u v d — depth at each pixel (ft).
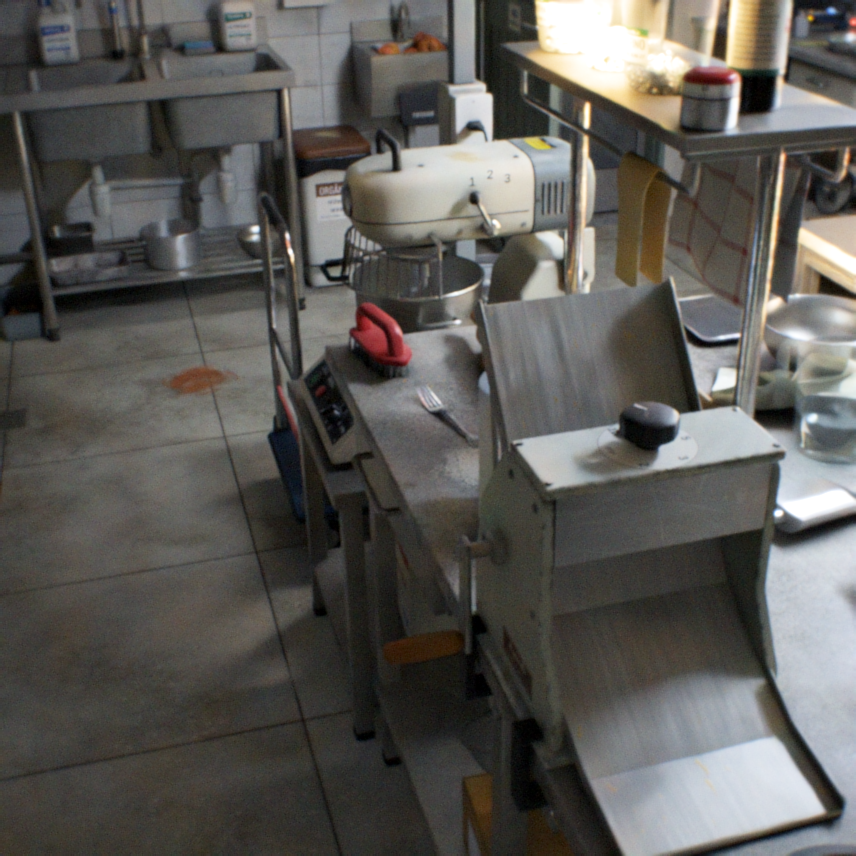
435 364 6.118
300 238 14.268
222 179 14.392
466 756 6.730
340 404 7.354
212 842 7.073
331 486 6.964
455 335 6.449
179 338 13.965
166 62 14.170
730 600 3.775
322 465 7.191
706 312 6.518
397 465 5.183
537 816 5.706
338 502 6.905
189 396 12.561
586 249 7.173
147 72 13.436
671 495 3.379
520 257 7.416
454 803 6.409
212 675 8.469
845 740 3.594
